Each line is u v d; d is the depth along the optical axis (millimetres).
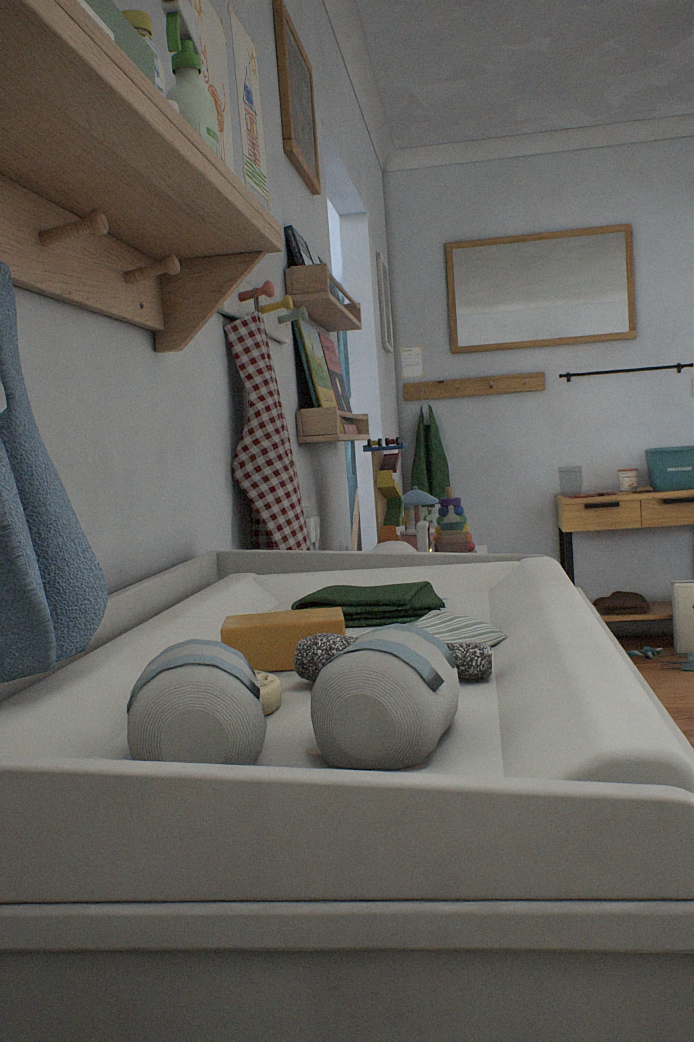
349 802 427
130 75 664
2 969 462
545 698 597
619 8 3392
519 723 583
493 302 4863
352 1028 441
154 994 453
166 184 858
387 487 2261
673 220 4728
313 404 2369
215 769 440
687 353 4778
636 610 4601
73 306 962
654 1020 422
